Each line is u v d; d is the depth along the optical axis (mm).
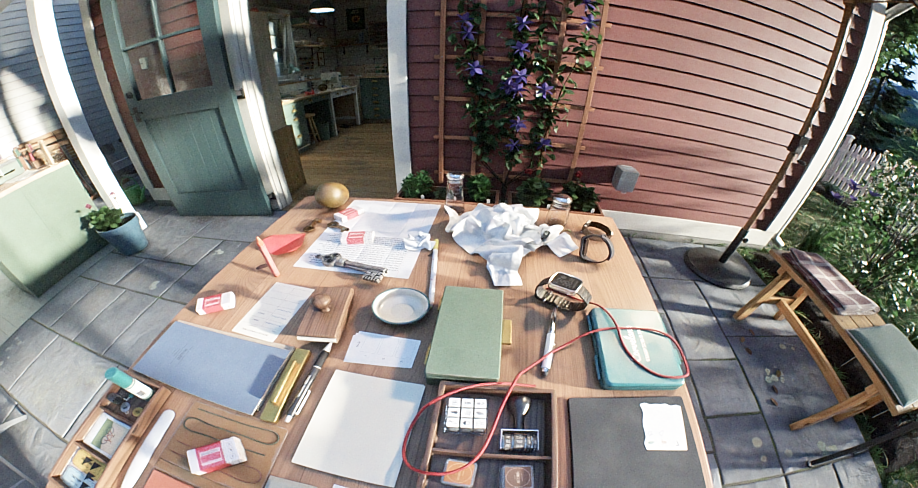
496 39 1234
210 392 308
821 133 1208
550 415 298
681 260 1742
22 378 731
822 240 1347
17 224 1015
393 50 1299
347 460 263
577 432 297
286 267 534
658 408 315
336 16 3866
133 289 1346
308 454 264
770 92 1142
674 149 1498
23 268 1072
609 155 1593
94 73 2114
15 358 798
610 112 1425
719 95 1231
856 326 713
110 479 181
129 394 279
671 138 1462
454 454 267
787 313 1117
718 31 1005
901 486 387
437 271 540
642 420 303
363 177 2651
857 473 535
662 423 297
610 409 319
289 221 672
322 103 3568
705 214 1761
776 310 1356
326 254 550
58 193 1263
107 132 2592
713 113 1313
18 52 1143
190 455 228
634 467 255
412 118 1583
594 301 485
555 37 1193
